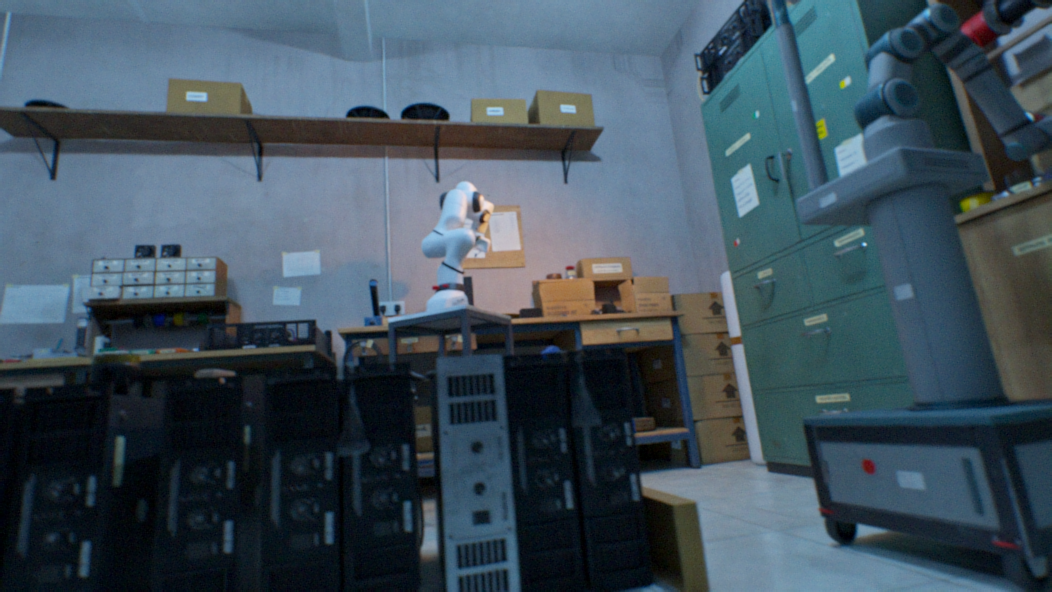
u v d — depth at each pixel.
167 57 3.564
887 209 1.325
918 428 1.092
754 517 1.659
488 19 3.854
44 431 0.978
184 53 3.595
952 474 1.033
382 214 3.620
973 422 0.992
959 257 1.250
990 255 1.535
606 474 1.167
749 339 2.622
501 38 4.062
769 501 1.876
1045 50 1.796
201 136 3.384
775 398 2.450
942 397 1.210
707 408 3.076
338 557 1.014
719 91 2.794
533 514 1.133
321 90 3.740
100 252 3.194
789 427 2.366
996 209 1.508
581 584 1.120
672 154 4.241
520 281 3.715
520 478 1.144
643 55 4.416
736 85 2.645
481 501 1.081
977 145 1.819
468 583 1.046
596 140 3.901
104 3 3.409
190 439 1.051
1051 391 1.401
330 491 1.039
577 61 4.261
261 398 1.266
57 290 3.097
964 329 1.207
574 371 1.207
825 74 2.093
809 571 1.133
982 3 1.984
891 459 1.154
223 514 1.035
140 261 2.980
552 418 1.183
